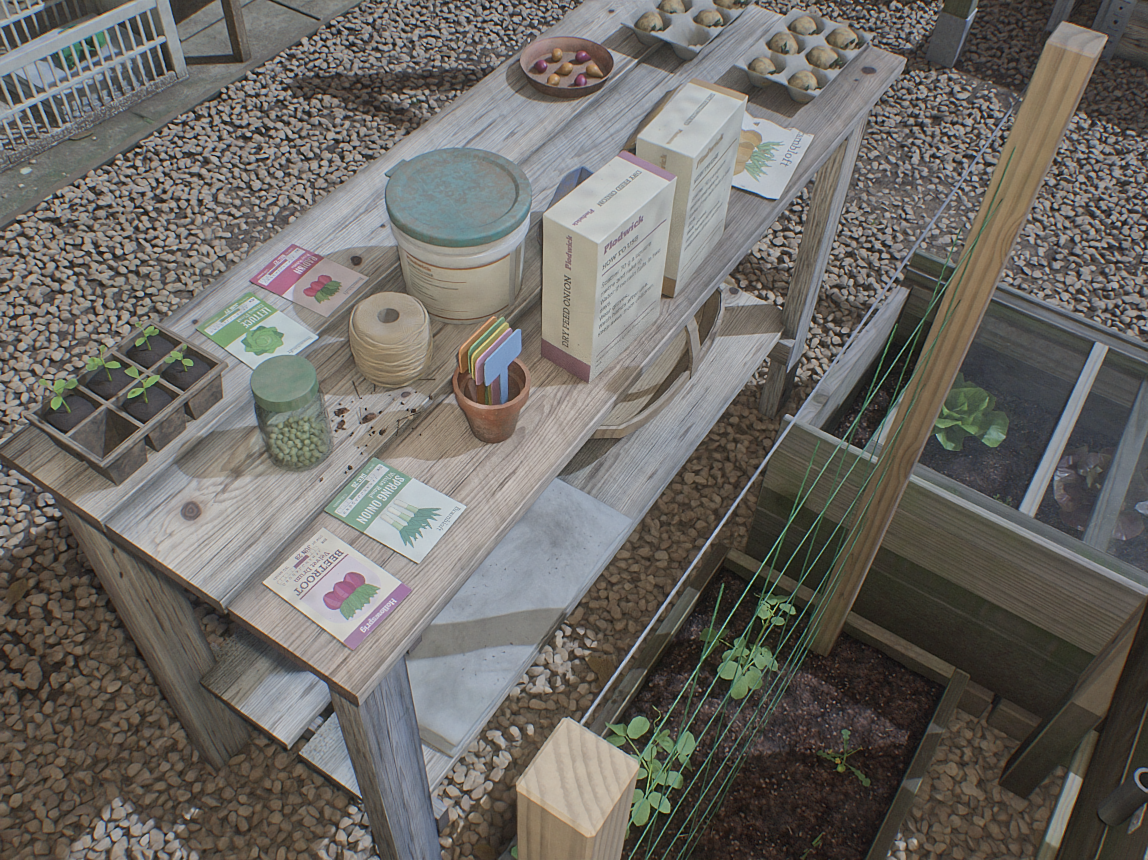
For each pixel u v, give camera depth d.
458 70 2.821
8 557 1.833
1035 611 1.483
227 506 1.007
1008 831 1.599
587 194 1.020
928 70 2.906
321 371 1.120
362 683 0.899
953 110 2.775
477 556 0.982
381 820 1.203
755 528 1.723
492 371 0.985
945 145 2.690
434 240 1.069
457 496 1.024
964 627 1.590
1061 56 0.866
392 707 1.044
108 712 1.671
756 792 1.484
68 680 1.693
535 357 1.144
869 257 2.405
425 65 2.837
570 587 1.524
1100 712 1.389
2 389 2.066
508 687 1.443
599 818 0.451
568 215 0.999
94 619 1.766
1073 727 1.439
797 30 1.530
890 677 1.603
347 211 1.288
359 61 2.831
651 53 1.549
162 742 1.626
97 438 1.021
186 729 1.520
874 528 1.367
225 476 1.029
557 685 1.713
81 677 1.693
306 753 1.375
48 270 2.278
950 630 1.613
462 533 0.998
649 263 1.095
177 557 0.969
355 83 2.775
